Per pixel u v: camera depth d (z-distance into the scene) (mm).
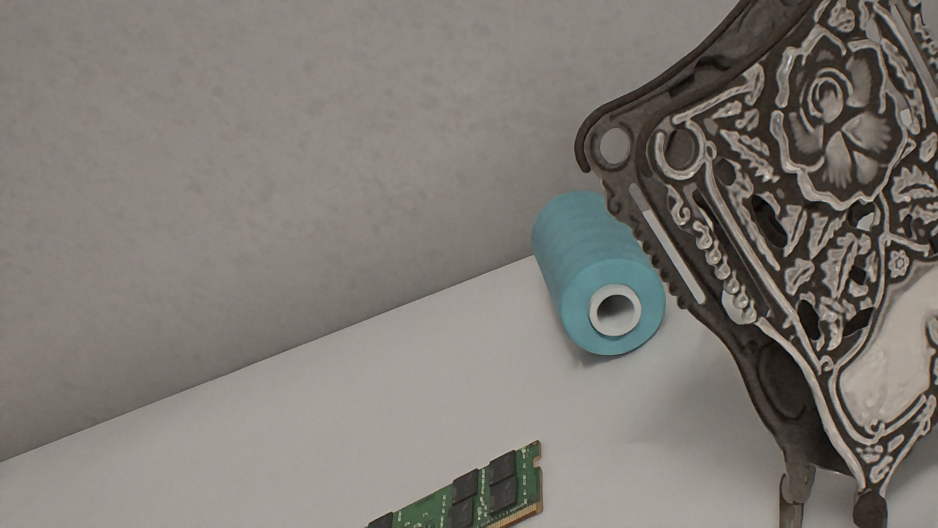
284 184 486
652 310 376
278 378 513
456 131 453
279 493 436
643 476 332
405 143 461
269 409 494
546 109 438
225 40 458
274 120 471
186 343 547
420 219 478
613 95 429
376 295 504
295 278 510
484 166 458
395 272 495
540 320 428
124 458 538
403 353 467
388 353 474
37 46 482
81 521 512
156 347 553
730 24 250
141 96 482
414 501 384
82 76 484
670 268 252
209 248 514
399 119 457
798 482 271
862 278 273
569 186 453
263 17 449
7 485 591
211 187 496
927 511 269
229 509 448
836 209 239
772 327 239
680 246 254
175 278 528
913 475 279
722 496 309
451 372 435
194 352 548
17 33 481
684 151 253
